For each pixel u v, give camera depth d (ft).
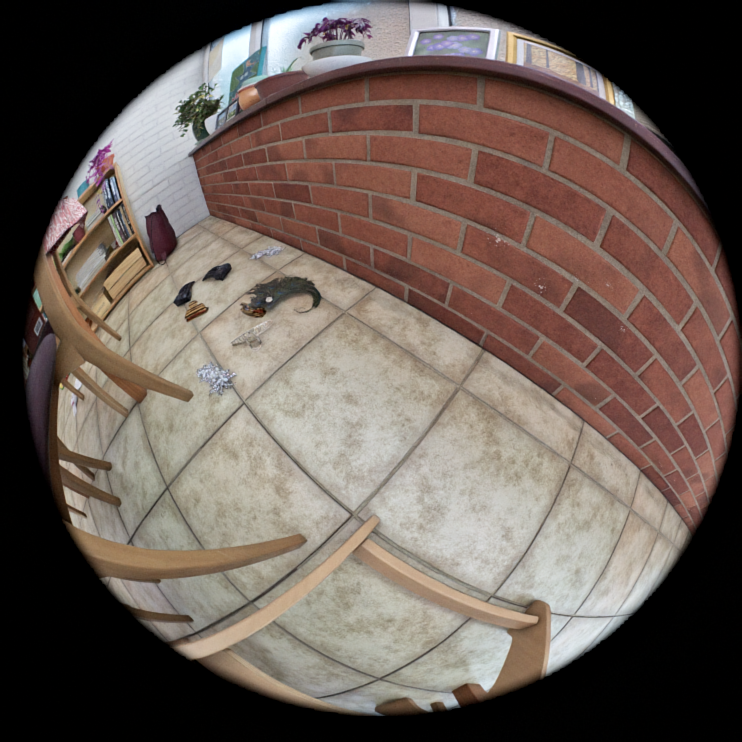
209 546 0.961
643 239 0.489
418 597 0.886
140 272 2.855
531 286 1.215
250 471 1.328
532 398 1.600
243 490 1.249
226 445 1.413
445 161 1.000
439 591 0.751
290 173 1.767
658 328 0.634
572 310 1.092
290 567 0.985
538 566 0.887
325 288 2.246
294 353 1.840
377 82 0.701
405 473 1.359
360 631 0.718
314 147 1.382
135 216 2.367
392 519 1.200
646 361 0.791
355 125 1.066
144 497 1.026
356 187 1.518
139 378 1.027
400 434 1.498
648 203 0.336
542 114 0.436
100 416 1.341
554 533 1.011
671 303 0.490
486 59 0.266
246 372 1.745
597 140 0.337
